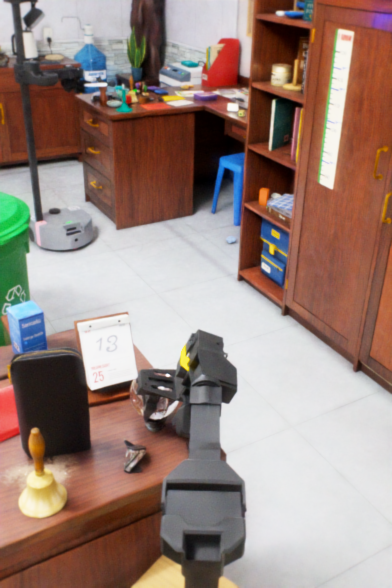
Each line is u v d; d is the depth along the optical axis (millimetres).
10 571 1094
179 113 3937
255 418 2508
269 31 2910
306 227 2871
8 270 2387
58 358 1090
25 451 1177
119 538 1197
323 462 2305
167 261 3706
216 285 3465
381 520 2080
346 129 2502
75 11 5141
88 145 4192
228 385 914
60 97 4943
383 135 2334
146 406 1043
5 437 1229
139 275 3542
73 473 1157
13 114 4816
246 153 3154
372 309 2604
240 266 3466
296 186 2860
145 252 3803
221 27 4652
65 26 5153
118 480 1145
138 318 3142
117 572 1240
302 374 2772
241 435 2419
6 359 1494
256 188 3281
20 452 1200
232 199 4623
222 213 4381
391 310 2513
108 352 1333
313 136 2685
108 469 1168
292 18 2707
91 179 4294
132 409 1318
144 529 1224
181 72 4651
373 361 2672
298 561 1933
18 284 2471
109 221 4202
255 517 2077
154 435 1251
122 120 3762
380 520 2080
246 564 1919
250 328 3089
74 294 3334
